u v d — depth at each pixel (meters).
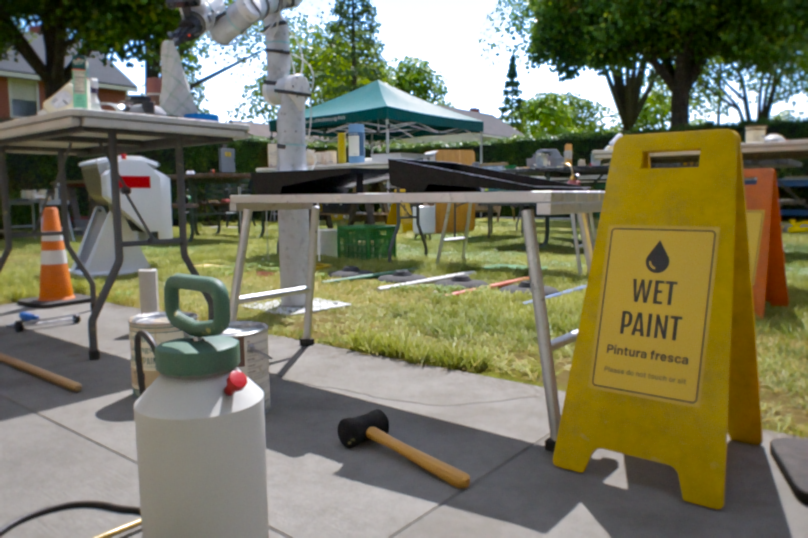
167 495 0.758
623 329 1.126
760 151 2.956
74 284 3.337
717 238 1.056
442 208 8.425
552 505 1.018
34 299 3.038
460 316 2.506
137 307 2.968
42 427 1.383
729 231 1.047
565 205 1.268
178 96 2.207
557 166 5.882
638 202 1.147
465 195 1.336
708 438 1.015
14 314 2.763
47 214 2.989
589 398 1.143
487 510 1.005
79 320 2.552
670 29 11.045
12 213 9.582
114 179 1.974
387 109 10.950
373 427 1.268
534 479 1.113
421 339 2.186
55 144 2.625
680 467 1.033
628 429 1.093
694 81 12.011
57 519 0.982
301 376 1.771
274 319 2.590
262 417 0.825
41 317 2.688
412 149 15.356
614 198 1.176
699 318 1.053
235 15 2.416
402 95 12.943
